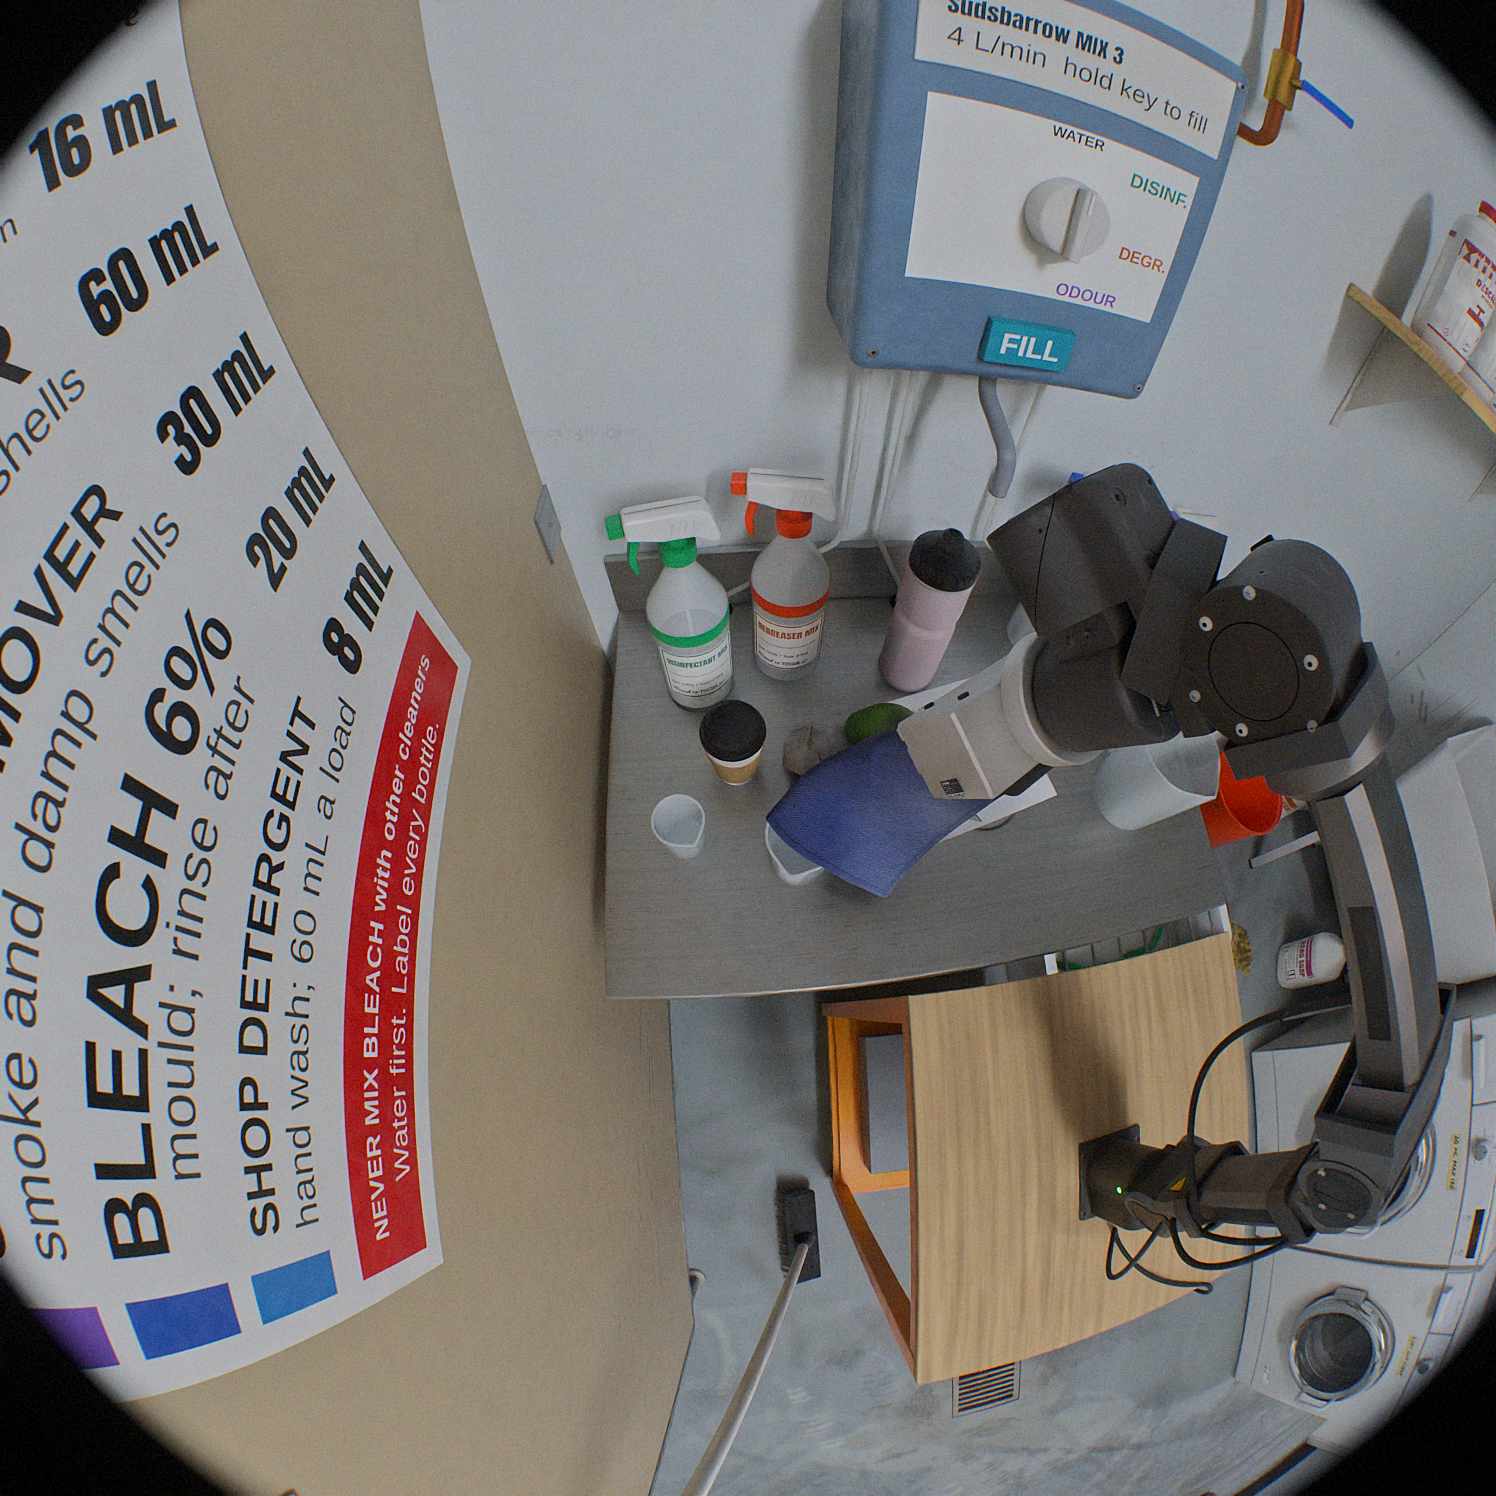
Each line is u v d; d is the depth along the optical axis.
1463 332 0.165
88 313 0.056
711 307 0.422
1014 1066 0.477
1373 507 0.570
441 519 0.353
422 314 0.286
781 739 0.673
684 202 0.333
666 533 0.479
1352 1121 0.105
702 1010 1.316
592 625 0.792
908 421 0.508
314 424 0.203
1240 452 0.535
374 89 0.143
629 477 0.585
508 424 0.466
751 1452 0.639
